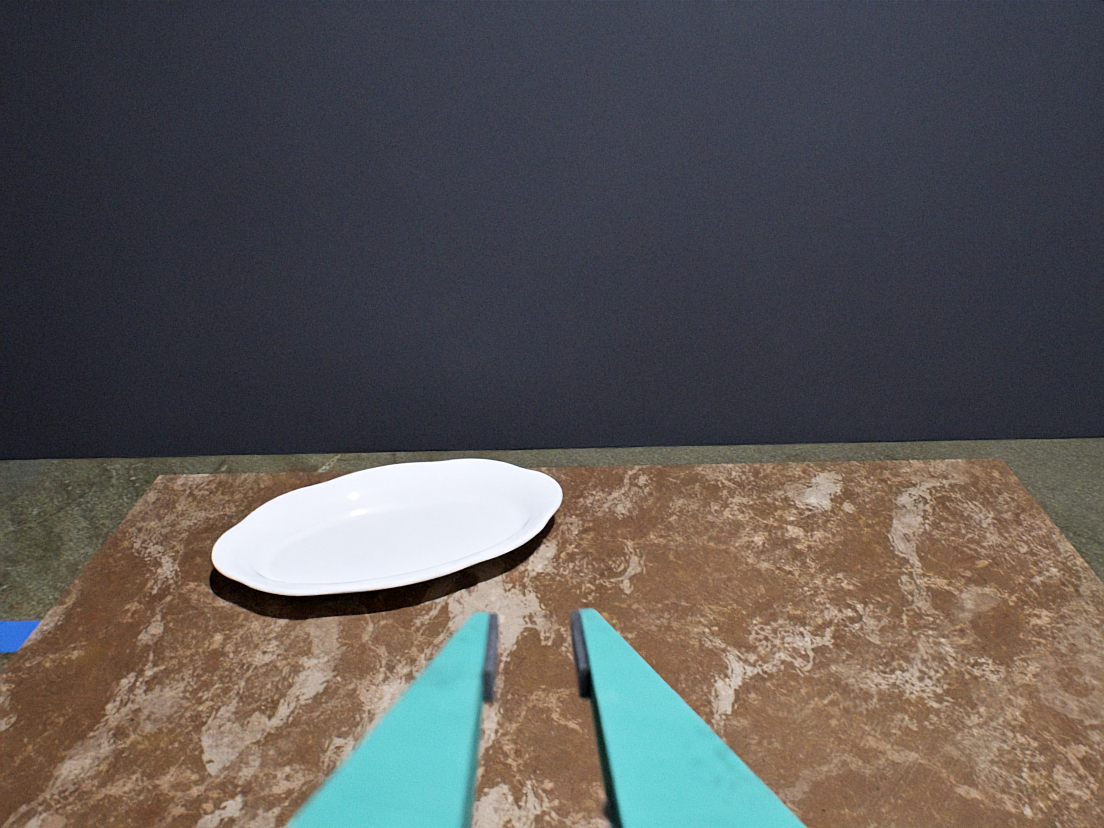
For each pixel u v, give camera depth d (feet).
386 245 2.644
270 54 2.416
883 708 1.888
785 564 2.336
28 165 2.570
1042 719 1.845
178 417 2.924
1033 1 2.303
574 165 2.523
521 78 2.424
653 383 2.818
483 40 2.384
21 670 2.098
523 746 1.837
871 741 1.812
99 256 2.686
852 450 2.847
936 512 2.518
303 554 2.407
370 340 2.781
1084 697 1.892
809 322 2.711
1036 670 1.967
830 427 2.868
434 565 2.340
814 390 2.812
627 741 0.427
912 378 2.783
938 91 2.407
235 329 2.778
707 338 2.744
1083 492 2.583
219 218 2.622
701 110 2.447
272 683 2.027
